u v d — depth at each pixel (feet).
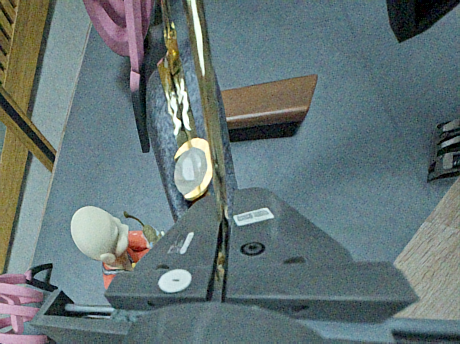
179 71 0.288
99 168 1.202
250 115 0.799
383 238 0.784
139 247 0.801
